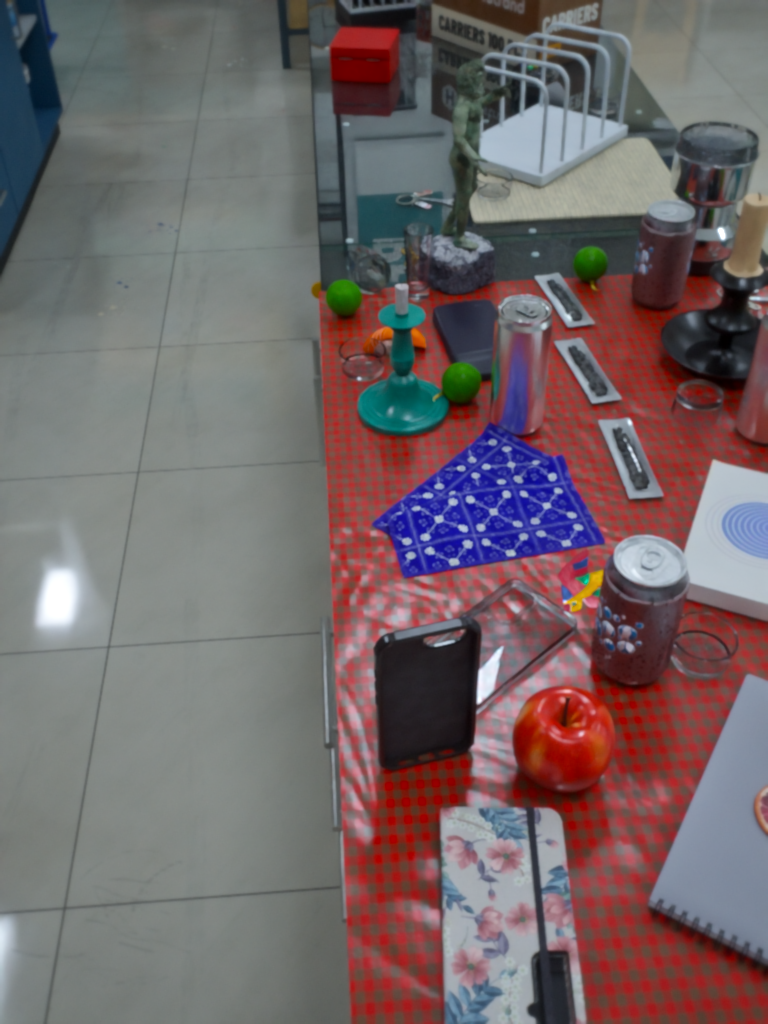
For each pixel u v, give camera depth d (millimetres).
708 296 1316
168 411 2896
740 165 1255
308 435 2801
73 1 5844
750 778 777
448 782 789
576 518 1007
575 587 938
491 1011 644
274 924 1776
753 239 1092
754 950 677
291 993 1688
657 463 1069
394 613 920
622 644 814
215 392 2960
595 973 679
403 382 1110
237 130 4397
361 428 1124
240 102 4637
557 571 955
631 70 1952
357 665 877
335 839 1894
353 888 726
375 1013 662
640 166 1606
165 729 2085
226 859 1869
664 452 1083
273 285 3410
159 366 3066
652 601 777
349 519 1015
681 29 5268
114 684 2174
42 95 4300
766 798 761
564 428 1117
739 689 850
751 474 1022
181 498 2617
